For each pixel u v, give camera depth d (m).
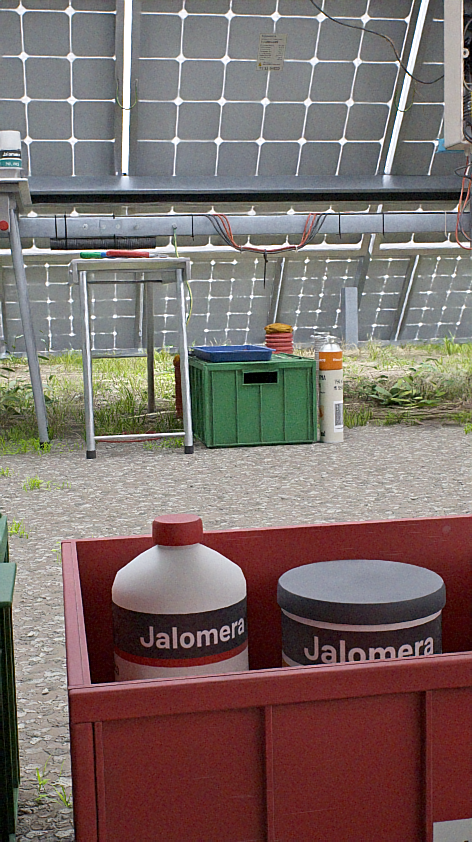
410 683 0.470
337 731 0.473
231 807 0.468
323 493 2.052
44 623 1.258
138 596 0.641
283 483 2.175
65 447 2.804
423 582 0.678
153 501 2.013
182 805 0.464
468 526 0.779
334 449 2.646
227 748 0.465
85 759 0.447
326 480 2.198
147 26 3.487
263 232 3.331
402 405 3.331
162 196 3.893
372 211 4.128
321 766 0.474
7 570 0.635
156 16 3.467
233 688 0.455
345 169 4.013
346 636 0.641
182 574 0.644
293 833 0.475
